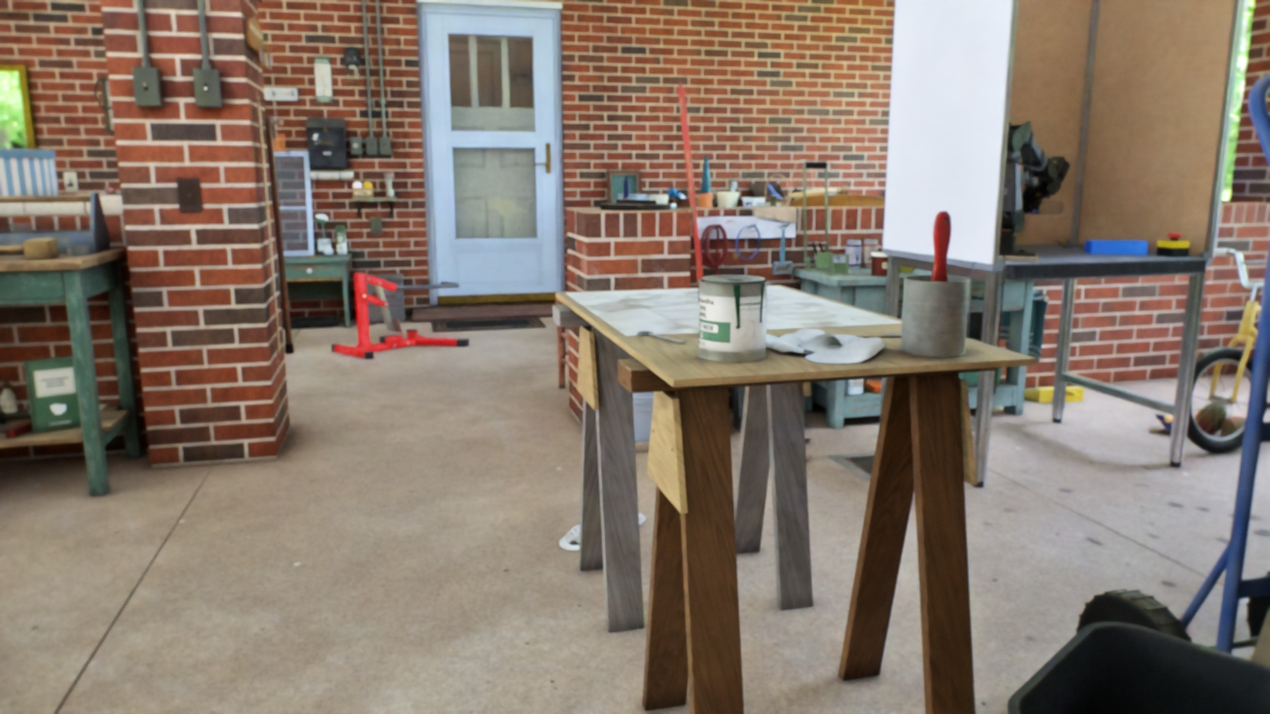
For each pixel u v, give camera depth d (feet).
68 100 19.144
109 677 6.102
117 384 10.882
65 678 6.090
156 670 6.188
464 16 20.927
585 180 22.255
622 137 22.280
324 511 9.119
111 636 6.645
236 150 10.096
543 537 8.462
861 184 24.143
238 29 9.878
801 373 4.349
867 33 23.397
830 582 7.524
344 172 20.591
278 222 11.094
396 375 15.326
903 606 7.105
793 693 5.912
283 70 20.083
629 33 21.857
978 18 9.283
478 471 10.351
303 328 20.046
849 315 6.095
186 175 10.015
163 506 9.258
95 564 7.876
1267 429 4.904
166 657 6.355
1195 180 10.174
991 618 6.912
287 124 20.308
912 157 10.587
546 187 22.132
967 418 5.053
